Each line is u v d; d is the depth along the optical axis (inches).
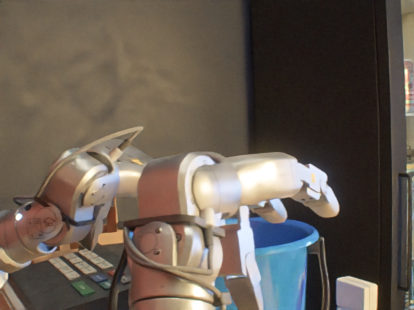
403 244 66.28
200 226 17.78
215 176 18.59
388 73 64.45
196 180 18.05
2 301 48.93
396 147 65.13
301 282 34.76
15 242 26.57
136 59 82.38
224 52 87.76
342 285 40.14
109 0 80.36
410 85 72.69
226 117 88.37
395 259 65.90
